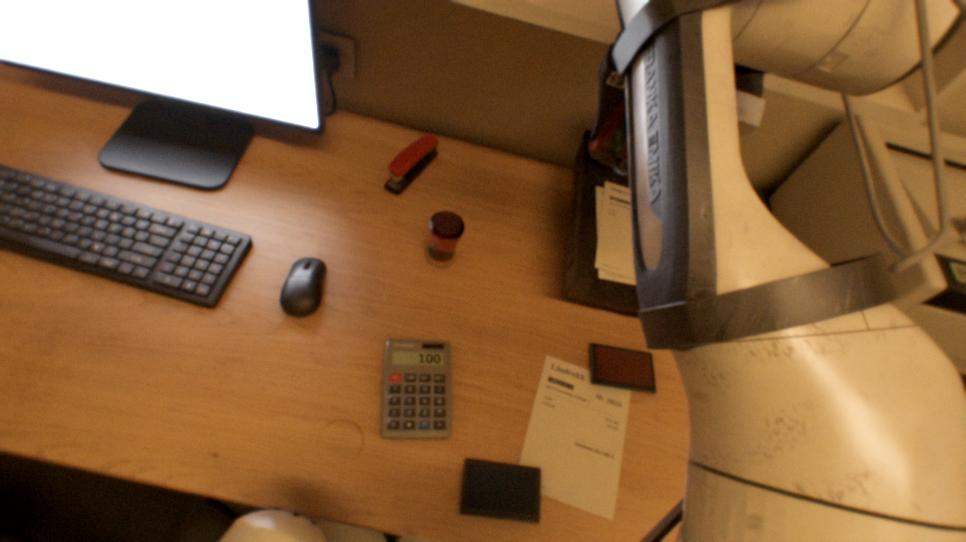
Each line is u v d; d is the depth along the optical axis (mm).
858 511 190
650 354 878
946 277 659
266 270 836
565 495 730
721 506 215
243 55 768
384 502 681
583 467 757
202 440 679
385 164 1014
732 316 208
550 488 731
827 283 202
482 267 922
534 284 923
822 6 248
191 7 714
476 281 903
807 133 958
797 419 198
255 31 734
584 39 878
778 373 203
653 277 237
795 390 200
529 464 745
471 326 852
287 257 857
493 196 1022
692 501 234
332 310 819
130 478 651
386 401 741
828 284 202
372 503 677
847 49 262
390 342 787
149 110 958
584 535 706
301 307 780
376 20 907
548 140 1064
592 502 732
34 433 645
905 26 251
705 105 226
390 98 1038
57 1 729
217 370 733
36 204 796
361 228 918
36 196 803
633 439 797
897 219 719
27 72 969
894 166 848
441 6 869
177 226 821
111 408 679
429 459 722
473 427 759
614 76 493
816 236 876
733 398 216
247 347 760
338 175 975
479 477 711
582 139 985
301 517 462
